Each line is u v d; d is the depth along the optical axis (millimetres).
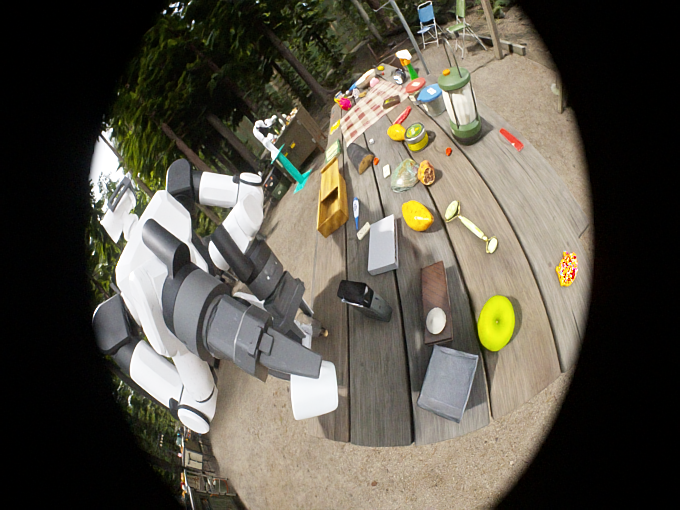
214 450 1909
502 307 163
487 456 318
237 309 153
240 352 124
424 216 354
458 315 261
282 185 4312
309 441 1034
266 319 149
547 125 504
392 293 390
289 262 2561
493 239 243
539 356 108
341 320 461
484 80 1202
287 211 3657
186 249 155
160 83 3405
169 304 122
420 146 498
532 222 186
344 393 352
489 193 289
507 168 262
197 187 408
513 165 248
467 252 292
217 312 143
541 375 92
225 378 2727
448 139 439
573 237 94
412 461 574
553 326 102
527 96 692
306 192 3305
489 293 228
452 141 427
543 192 171
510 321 146
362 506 539
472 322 235
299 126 3275
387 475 602
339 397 354
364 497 576
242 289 3941
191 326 126
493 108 1027
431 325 242
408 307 346
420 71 2381
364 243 525
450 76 284
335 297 514
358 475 693
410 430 223
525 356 131
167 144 5391
